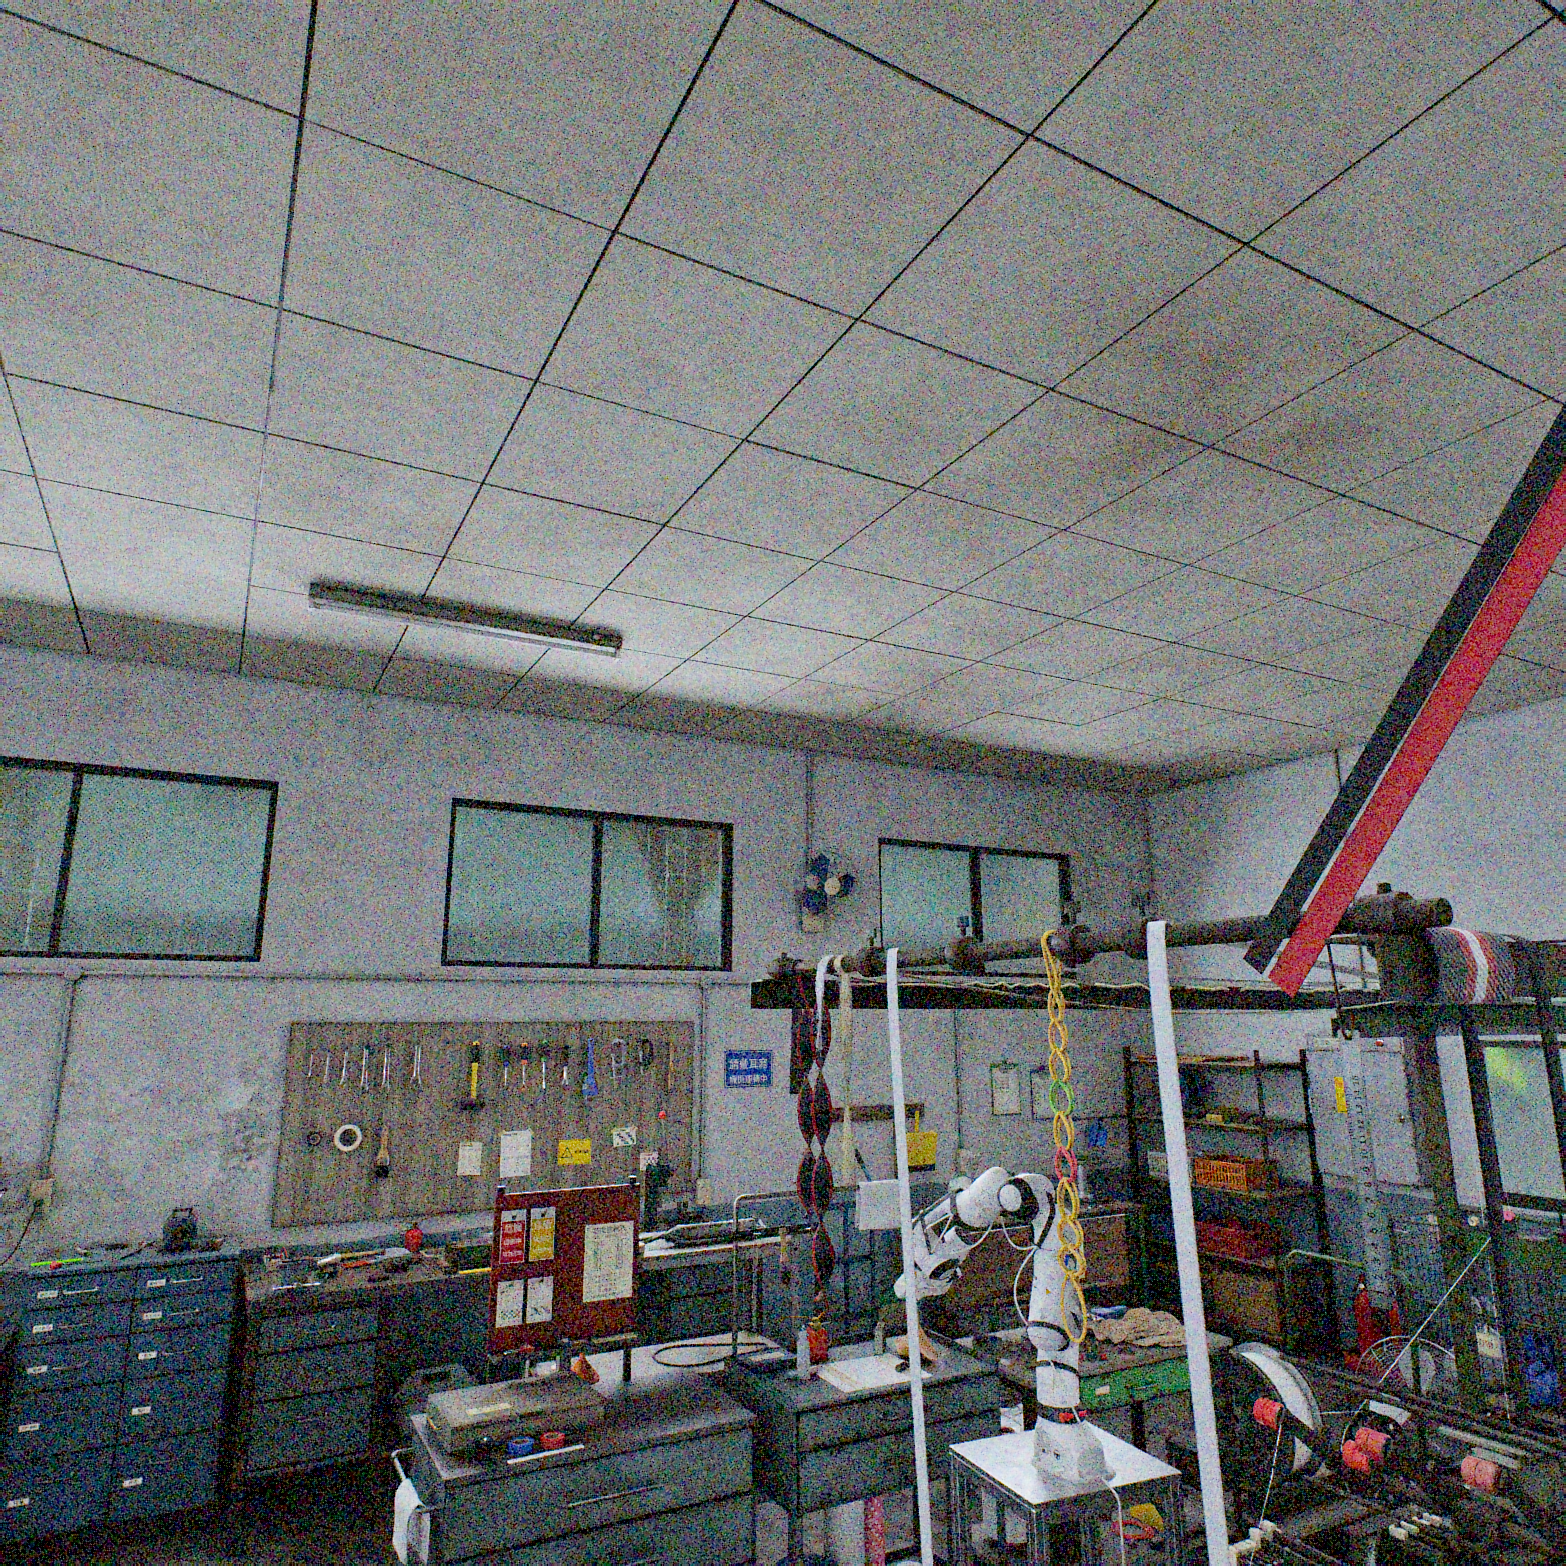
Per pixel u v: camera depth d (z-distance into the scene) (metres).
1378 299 2.414
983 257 2.280
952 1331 5.900
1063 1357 2.844
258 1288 4.143
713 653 4.739
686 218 2.164
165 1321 4.059
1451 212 2.154
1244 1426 3.874
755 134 1.959
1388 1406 4.501
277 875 4.920
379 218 2.164
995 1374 3.208
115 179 2.059
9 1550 3.742
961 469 3.157
